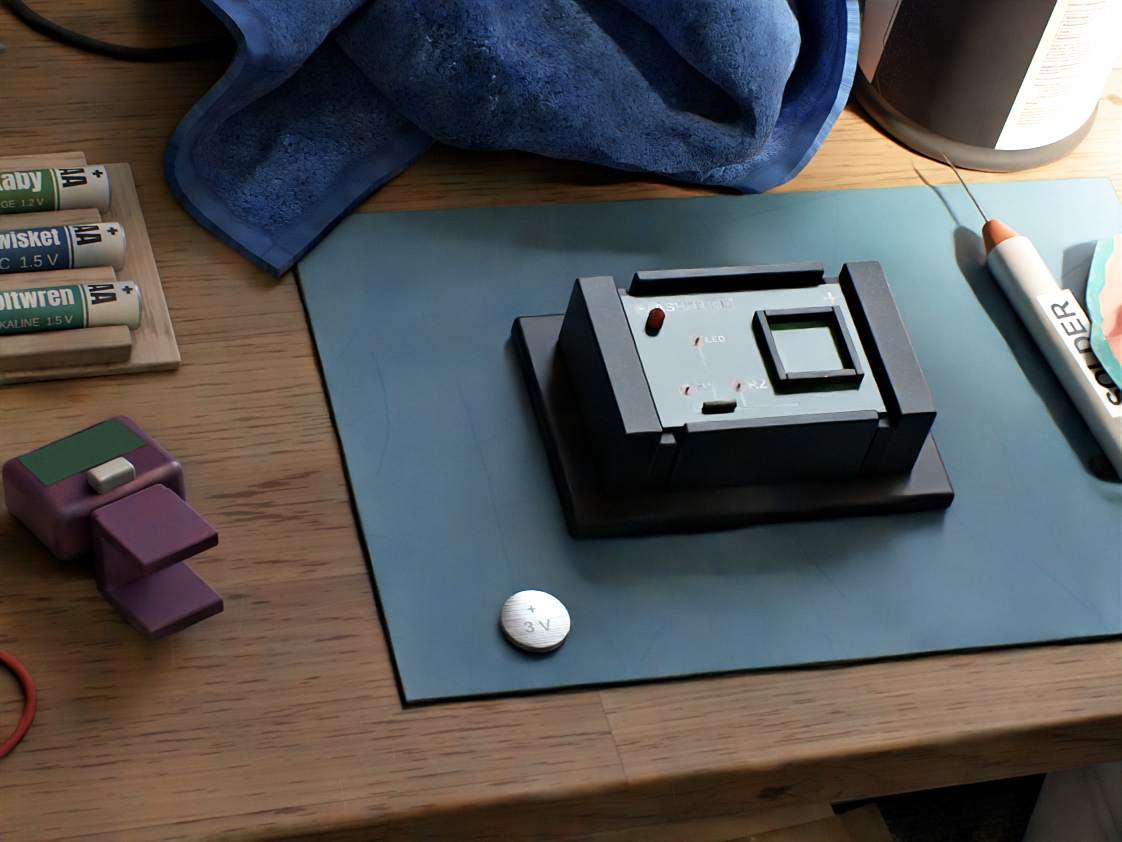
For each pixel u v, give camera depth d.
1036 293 1.051
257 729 0.913
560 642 0.946
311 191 1.032
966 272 1.072
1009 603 0.990
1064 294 1.052
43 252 0.983
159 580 0.927
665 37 1.064
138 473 0.926
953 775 0.973
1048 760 0.982
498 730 0.929
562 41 1.056
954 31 1.066
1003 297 1.068
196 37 1.074
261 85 1.016
